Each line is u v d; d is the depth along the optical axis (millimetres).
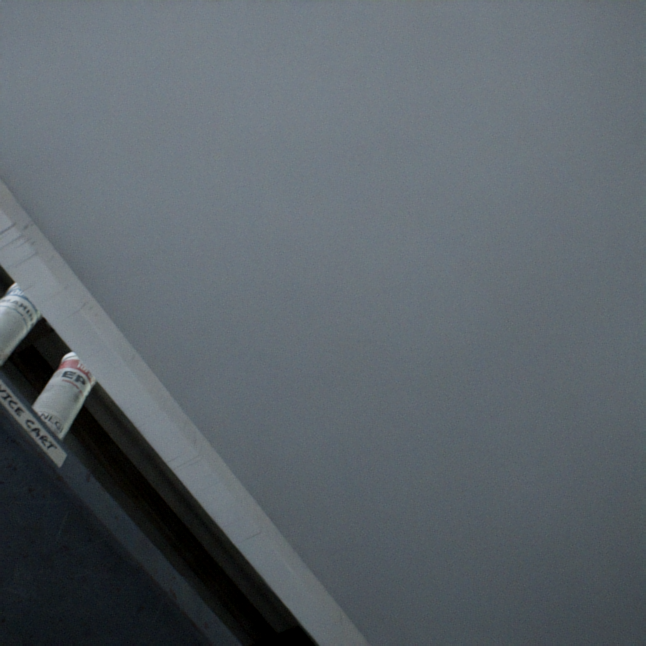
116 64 689
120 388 798
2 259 733
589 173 732
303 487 904
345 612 996
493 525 929
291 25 673
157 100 703
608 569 960
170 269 779
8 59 687
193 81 695
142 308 799
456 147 721
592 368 829
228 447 879
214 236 763
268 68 690
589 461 885
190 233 762
